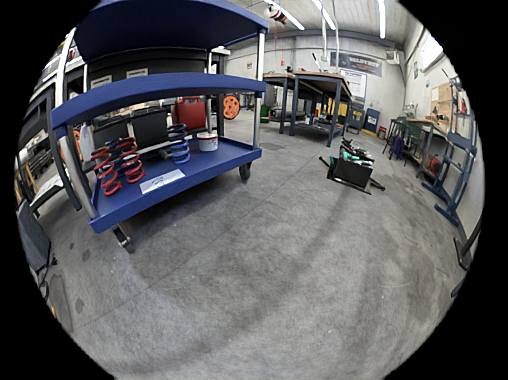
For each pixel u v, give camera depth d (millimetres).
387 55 2012
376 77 3188
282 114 1802
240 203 663
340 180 879
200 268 386
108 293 217
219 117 1052
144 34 255
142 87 238
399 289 229
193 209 612
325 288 326
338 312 250
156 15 165
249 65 6928
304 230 532
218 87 402
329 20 2150
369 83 3557
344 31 2714
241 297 319
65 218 372
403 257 336
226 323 251
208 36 449
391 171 1154
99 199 358
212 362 147
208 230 520
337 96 1237
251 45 6108
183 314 254
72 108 110
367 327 172
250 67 6960
